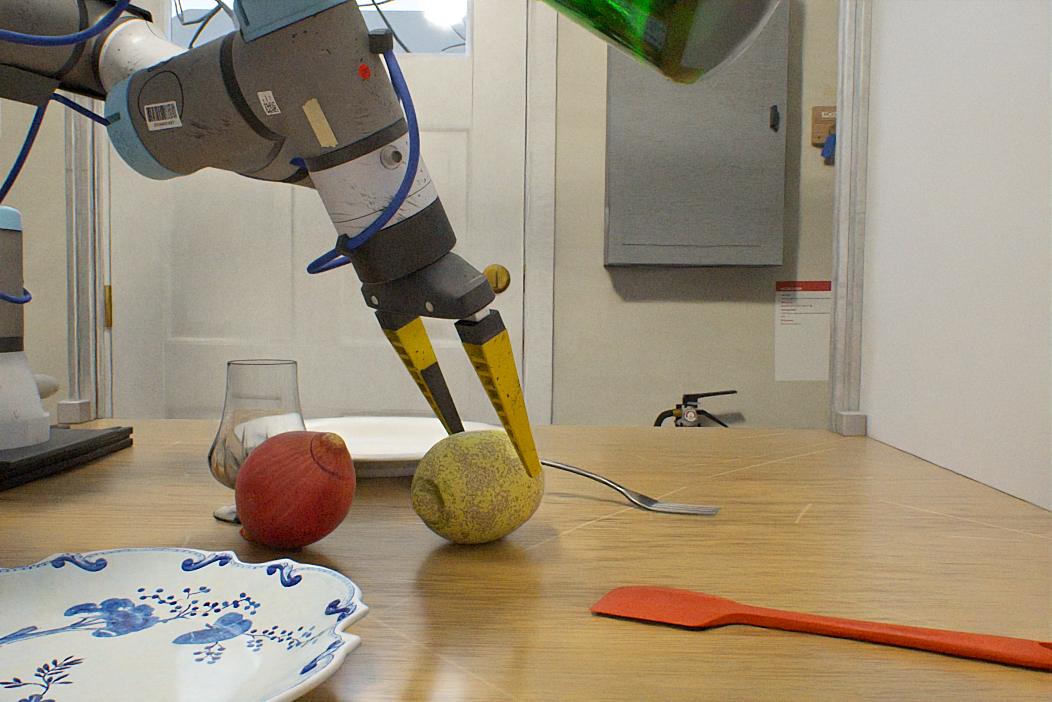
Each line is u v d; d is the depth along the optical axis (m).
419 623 0.445
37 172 2.017
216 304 2.030
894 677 0.387
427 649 0.412
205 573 0.444
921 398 0.948
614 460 0.912
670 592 0.480
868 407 1.101
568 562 0.552
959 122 0.869
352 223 0.516
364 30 0.496
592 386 2.022
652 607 0.458
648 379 2.019
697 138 1.876
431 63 1.991
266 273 2.024
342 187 0.507
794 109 1.982
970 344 0.841
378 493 0.743
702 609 0.453
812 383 2.013
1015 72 0.767
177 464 0.861
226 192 2.016
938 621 0.456
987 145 0.814
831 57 1.975
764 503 0.723
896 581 0.522
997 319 0.792
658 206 1.885
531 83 1.977
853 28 1.108
